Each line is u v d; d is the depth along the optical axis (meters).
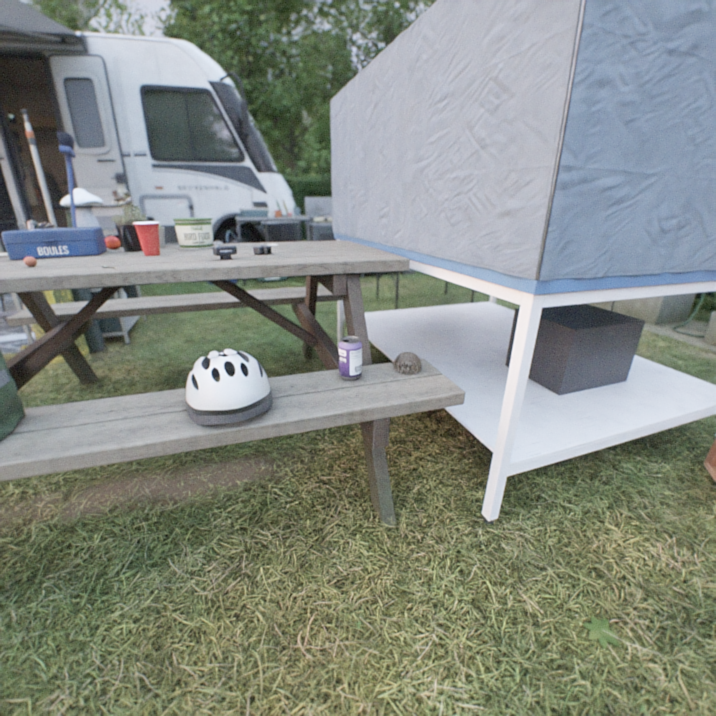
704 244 0.941
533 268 0.791
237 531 1.074
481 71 0.849
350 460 1.384
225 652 0.771
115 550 1.003
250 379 0.800
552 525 1.083
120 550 0.994
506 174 0.830
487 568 0.964
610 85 0.674
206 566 0.947
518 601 0.879
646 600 0.873
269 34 11.844
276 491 1.213
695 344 2.582
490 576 0.943
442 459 1.361
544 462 1.073
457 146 0.980
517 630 0.816
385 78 1.317
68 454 0.710
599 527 1.080
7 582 0.900
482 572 0.954
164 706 0.678
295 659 0.762
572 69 0.643
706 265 0.972
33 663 0.731
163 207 4.398
